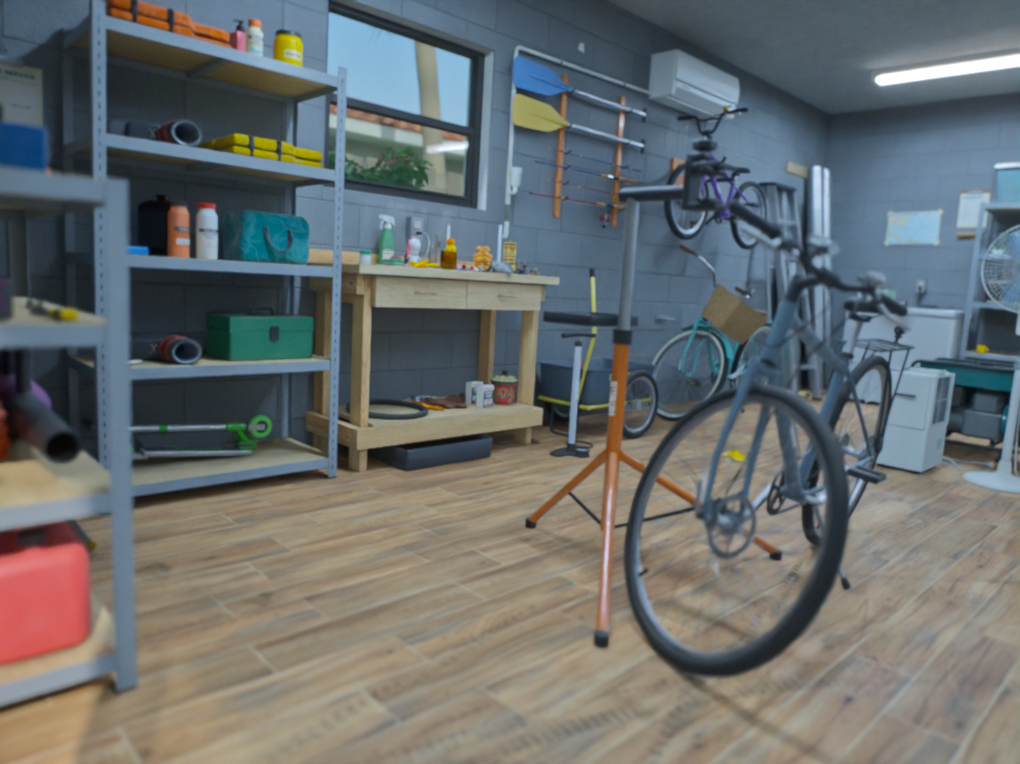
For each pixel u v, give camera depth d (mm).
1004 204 5366
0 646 1298
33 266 2515
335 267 2861
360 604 1856
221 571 2004
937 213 6107
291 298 3202
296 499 2682
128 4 2233
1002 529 2797
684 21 4650
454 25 3622
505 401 3694
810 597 1365
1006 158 5717
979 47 4736
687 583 2113
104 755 1220
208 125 2863
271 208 3095
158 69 2699
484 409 3573
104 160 2241
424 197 3747
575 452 3624
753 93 5713
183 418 2958
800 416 1557
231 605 1805
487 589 1994
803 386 6967
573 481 2351
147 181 2736
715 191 4972
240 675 1495
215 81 2851
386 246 3402
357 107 3406
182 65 2666
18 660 1323
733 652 1487
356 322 3049
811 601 1362
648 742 1352
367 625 1746
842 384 2250
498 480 3104
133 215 2719
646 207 4940
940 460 3837
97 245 2261
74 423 2672
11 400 1589
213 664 1530
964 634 1869
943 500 3179
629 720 1419
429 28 3533
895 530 2716
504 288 3490
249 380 3134
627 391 4165
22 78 2409
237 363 2658
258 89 2973
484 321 3992
